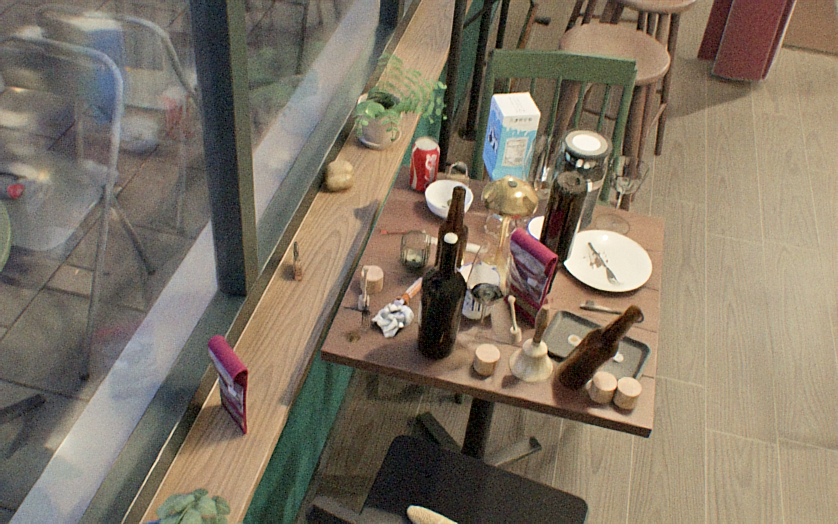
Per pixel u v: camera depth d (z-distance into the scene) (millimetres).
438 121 3135
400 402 2546
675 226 3229
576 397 1647
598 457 2455
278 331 1880
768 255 3146
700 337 2824
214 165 1637
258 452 1654
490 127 1937
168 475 1605
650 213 3274
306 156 2227
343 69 2678
